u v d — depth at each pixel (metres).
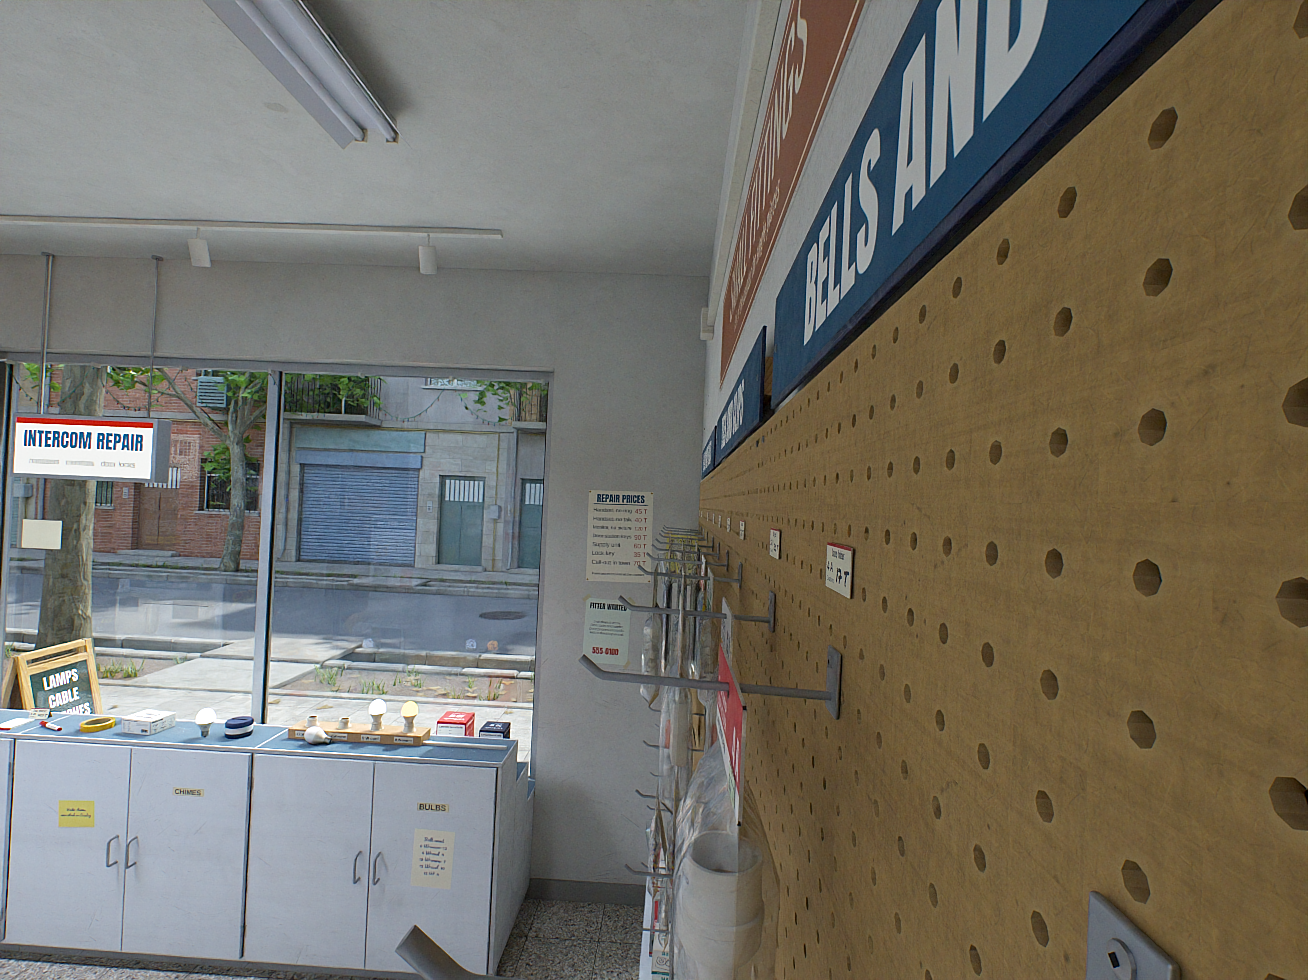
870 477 0.250
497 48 1.421
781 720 0.414
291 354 2.834
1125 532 0.104
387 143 1.705
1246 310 0.084
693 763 1.709
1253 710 0.080
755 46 0.806
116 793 2.242
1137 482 0.102
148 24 1.392
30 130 1.840
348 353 2.826
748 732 0.579
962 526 0.164
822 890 0.290
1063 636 0.120
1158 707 0.096
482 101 1.615
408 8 1.314
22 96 1.676
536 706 2.874
